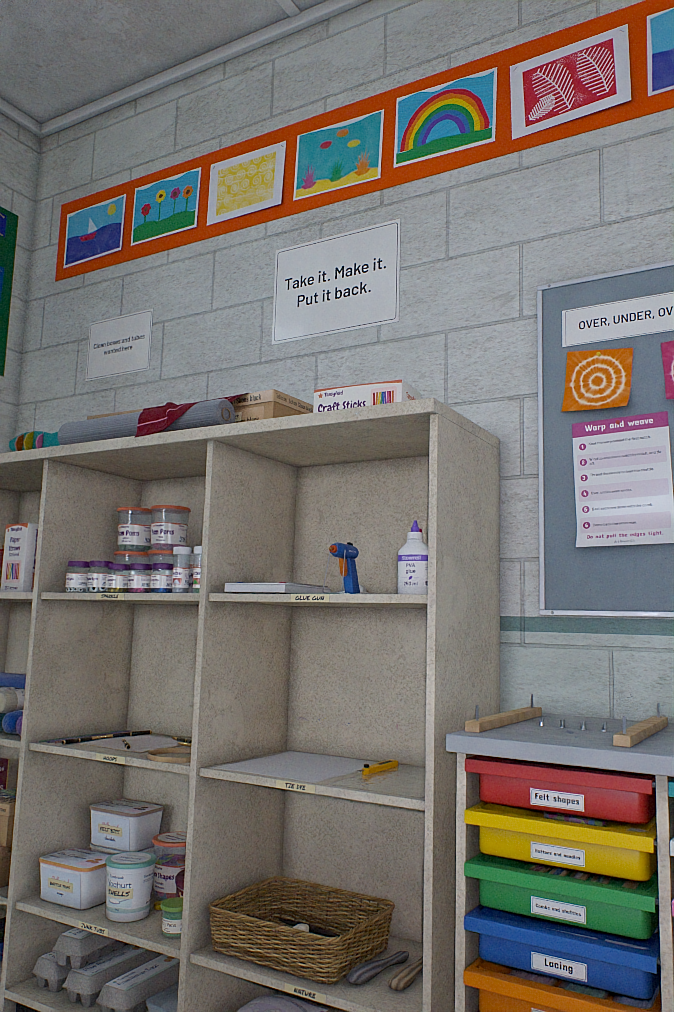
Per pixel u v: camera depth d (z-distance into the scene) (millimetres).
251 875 1996
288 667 2179
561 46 2040
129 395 2664
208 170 2619
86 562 2237
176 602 2159
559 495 1872
